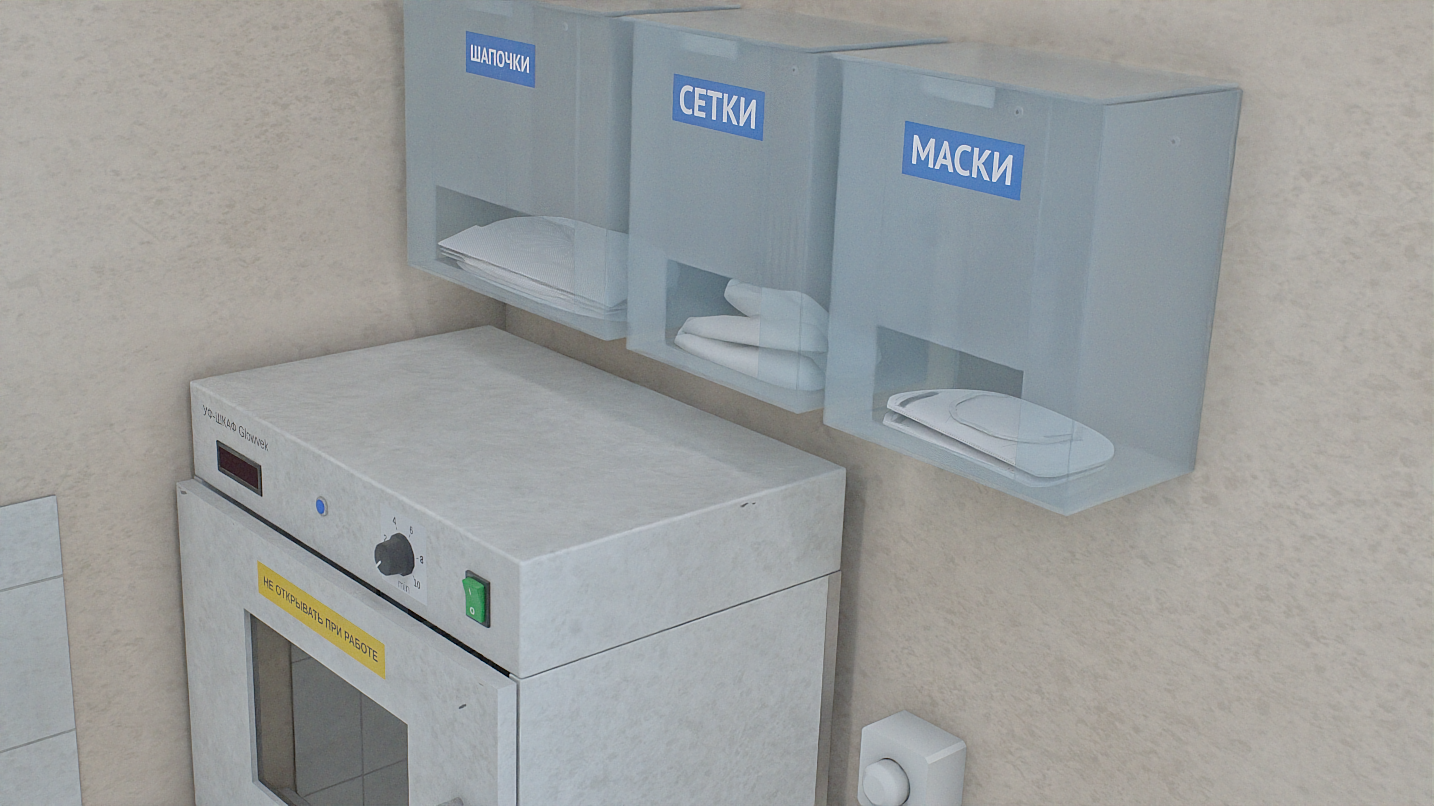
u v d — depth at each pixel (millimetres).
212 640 1610
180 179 1553
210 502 1565
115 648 1629
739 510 1372
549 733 1300
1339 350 1132
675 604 1352
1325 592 1171
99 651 1619
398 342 1723
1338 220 1116
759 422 1561
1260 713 1226
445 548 1312
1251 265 1168
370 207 1686
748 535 1386
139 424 1587
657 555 1326
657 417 1543
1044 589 1351
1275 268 1156
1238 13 1142
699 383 1613
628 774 1366
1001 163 1128
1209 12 1158
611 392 1603
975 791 1445
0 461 1511
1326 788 1198
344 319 1699
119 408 1570
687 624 1367
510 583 1254
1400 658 1139
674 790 1406
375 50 1646
